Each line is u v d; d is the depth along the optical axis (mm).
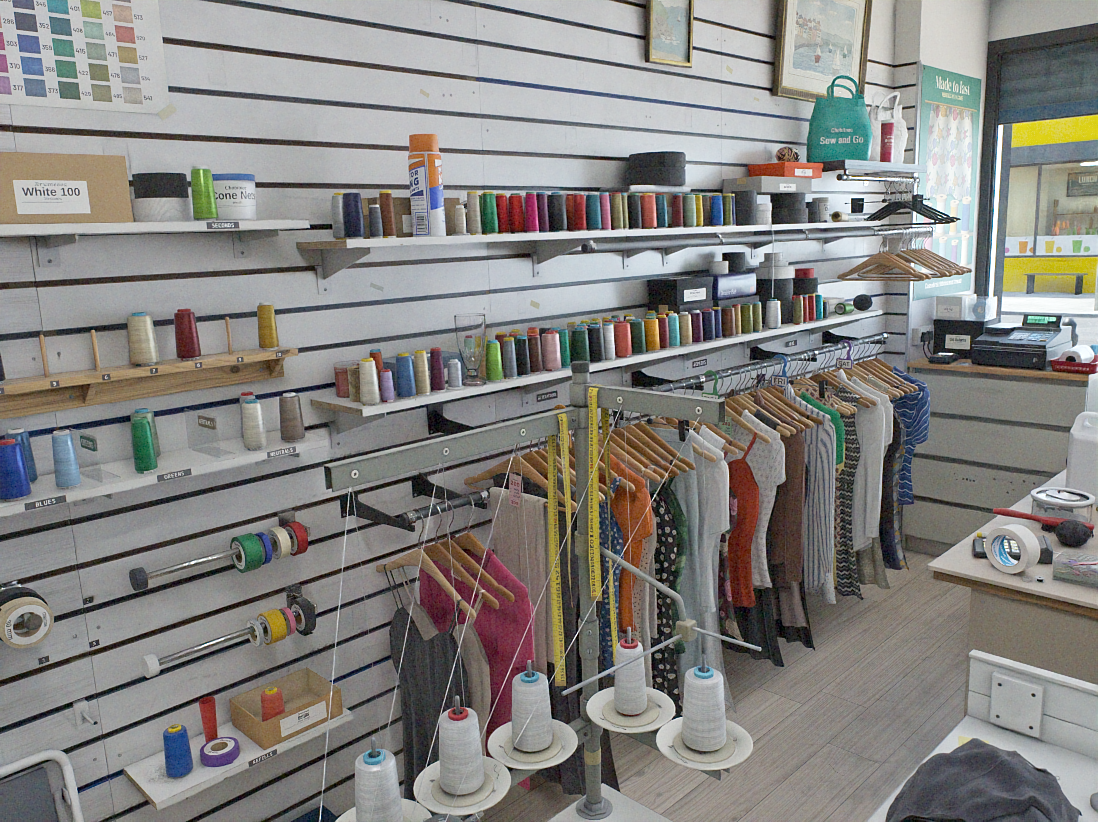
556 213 2479
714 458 2678
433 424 2515
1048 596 2058
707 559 2807
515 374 2413
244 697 2167
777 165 3378
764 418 3033
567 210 2637
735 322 3183
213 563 2097
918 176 4318
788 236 3313
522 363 2436
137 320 1846
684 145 3193
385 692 2521
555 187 2779
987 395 4185
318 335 2228
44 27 1727
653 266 3143
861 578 3794
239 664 2173
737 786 2722
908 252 4044
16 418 1769
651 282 3101
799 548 3084
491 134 2554
